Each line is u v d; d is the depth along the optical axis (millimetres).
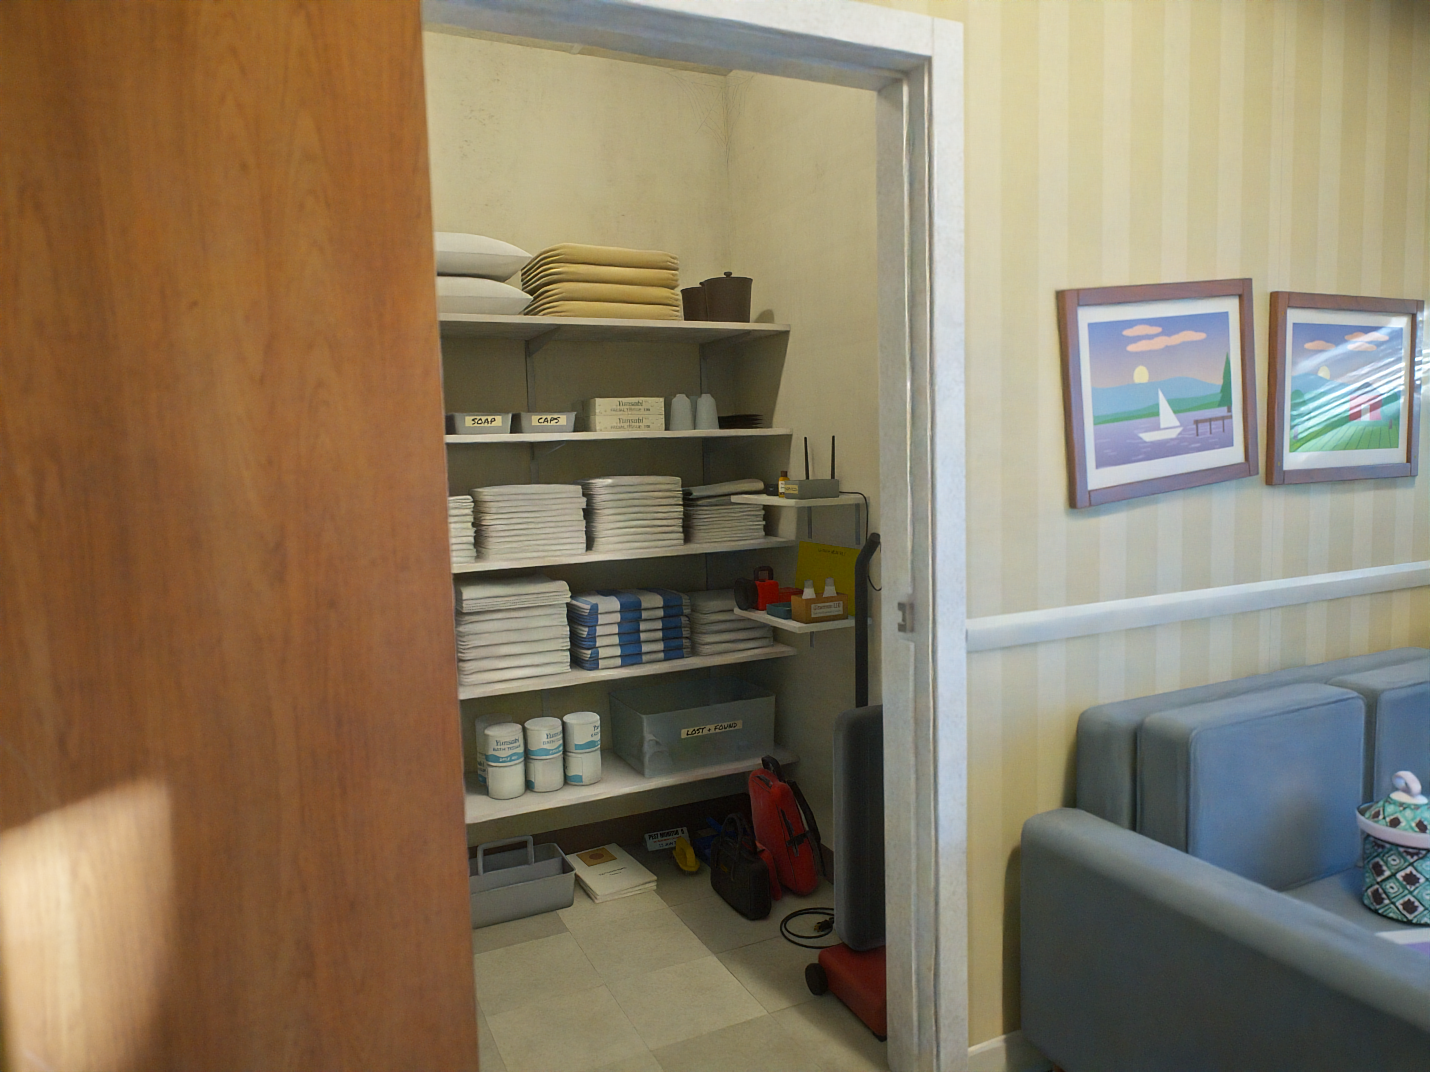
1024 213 1874
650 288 2810
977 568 1888
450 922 1401
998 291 1861
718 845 2890
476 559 2735
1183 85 2031
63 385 1107
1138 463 2035
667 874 3061
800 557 3000
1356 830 1982
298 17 1217
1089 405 1964
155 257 1149
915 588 1881
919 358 1823
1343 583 2356
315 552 1268
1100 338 1964
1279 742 1856
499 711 3083
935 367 1793
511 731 2775
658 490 2900
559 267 2690
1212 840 1793
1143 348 2017
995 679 1928
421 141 1310
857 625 2386
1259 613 2257
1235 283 2106
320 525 1269
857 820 2302
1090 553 2013
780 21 1605
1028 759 1981
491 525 2709
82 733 1138
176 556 1180
